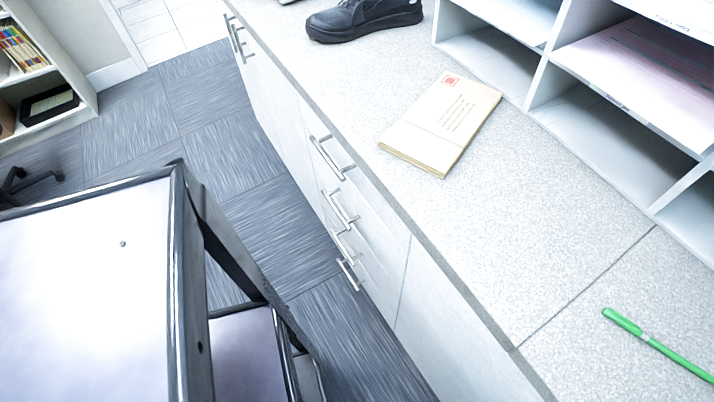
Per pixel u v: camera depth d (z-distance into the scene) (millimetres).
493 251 415
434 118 534
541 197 457
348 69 640
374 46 684
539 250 412
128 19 2866
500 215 444
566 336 351
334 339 1232
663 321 351
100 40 2021
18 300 250
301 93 641
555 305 372
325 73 636
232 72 2219
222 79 2180
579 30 451
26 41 1595
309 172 1130
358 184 712
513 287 388
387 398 1108
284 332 606
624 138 505
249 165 1731
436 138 509
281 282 1367
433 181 481
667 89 384
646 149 490
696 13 297
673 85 388
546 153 502
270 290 576
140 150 1844
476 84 581
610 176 463
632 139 503
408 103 577
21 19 1544
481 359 549
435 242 427
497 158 500
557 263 401
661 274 382
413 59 652
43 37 1706
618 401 309
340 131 546
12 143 1869
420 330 813
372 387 1131
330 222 1213
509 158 499
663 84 389
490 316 374
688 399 306
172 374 213
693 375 317
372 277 1018
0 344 230
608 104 552
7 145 1861
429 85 603
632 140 502
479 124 523
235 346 591
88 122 2028
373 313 1282
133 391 211
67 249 277
